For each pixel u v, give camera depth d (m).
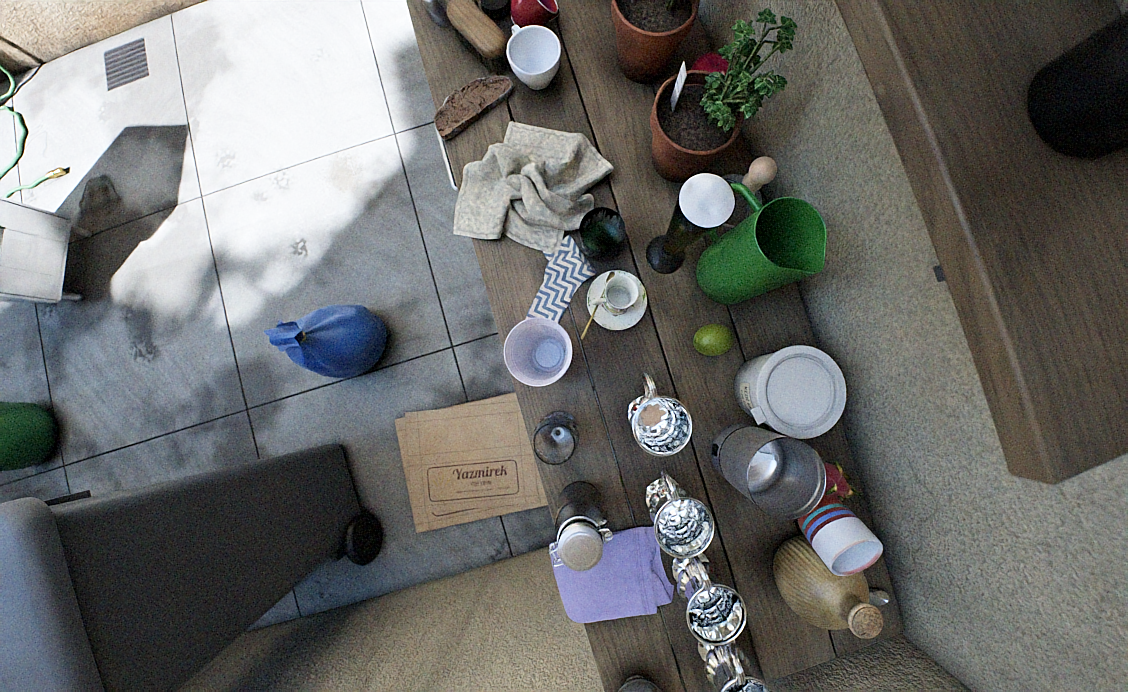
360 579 1.435
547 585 1.165
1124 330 0.200
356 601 1.429
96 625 0.589
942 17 0.214
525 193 0.599
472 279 1.517
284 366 1.494
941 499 0.481
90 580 0.603
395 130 1.563
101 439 1.474
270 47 1.594
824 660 0.598
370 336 1.310
